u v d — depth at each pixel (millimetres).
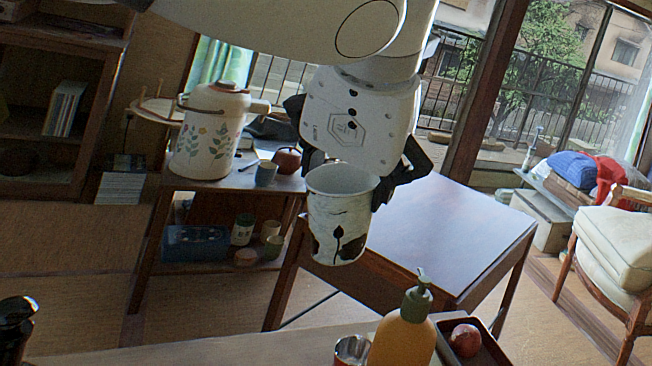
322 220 471
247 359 689
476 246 1540
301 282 1958
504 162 3883
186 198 2278
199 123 1563
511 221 1829
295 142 2445
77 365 599
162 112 2093
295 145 2401
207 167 1594
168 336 1505
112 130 2298
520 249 1826
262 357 700
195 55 2432
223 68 2500
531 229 1840
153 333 1498
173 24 2335
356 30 274
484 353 857
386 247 1358
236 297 1761
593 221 2201
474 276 1360
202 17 220
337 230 474
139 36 2272
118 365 617
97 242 1802
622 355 1827
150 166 2419
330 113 433
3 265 1562
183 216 2112
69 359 603
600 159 3291
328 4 251
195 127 1564
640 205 3115
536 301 2396
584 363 2043
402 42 382
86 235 1819
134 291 1524
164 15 218
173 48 2357
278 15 235
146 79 2326
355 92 414
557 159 3120
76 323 1444
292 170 1824
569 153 3121
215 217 1914
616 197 2394
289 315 1759
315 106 436
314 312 1816
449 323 878
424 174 467
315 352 741
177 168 1572
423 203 1729
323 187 518
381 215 1535
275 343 733
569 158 3068
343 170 529
